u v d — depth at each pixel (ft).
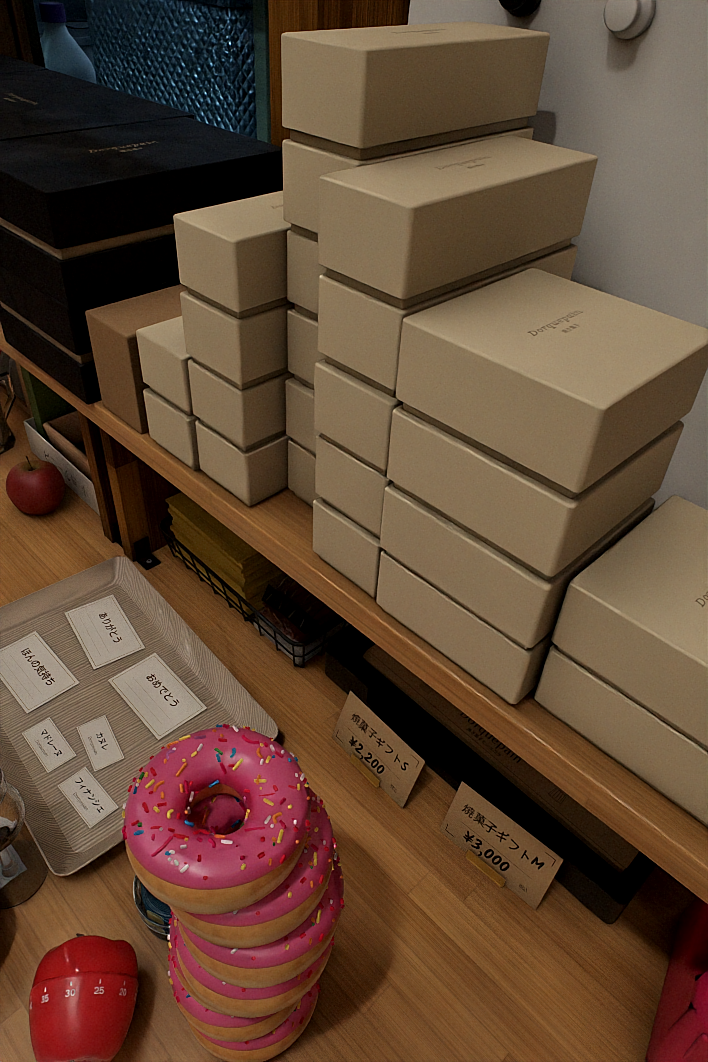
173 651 2.322
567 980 1.655
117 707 2.151
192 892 1.048
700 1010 1.338
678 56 1.119
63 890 1.756
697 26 1.087
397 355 0.987
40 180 1.502
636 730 0.988
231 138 1.853
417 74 0.997
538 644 1.047
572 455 0.834
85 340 1.654
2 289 1.821
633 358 0.875
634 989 1.647
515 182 0.979
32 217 1.529
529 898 1.770
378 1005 1.600
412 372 0.960
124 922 1.707
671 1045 1.415
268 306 1.248
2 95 2.128
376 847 1.872
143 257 1.657
